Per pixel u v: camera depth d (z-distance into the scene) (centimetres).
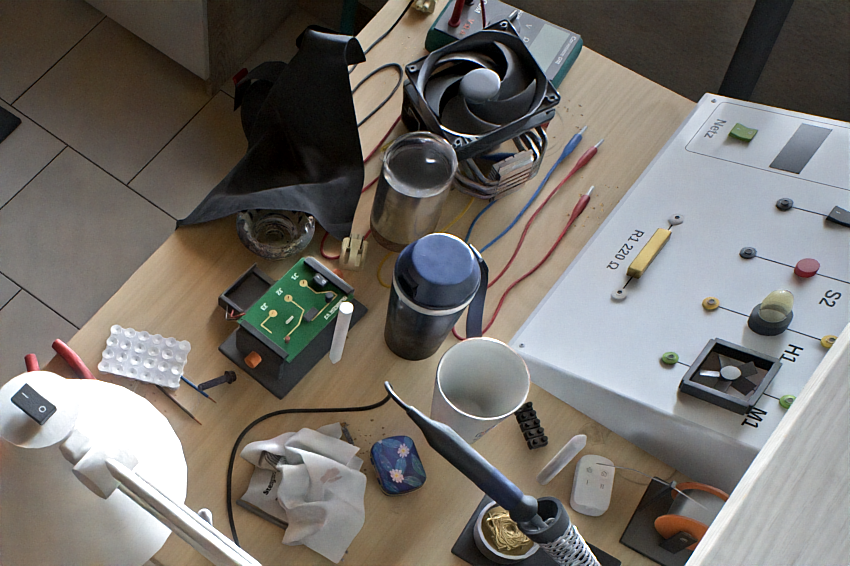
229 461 87.0
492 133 91.7
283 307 88.0
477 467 73.8
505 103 93.0
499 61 97.6
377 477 85.5
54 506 48.0
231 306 91.1
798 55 156.9
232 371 89.3
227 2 189.1
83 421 45.3
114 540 50.5
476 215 98.0
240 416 88.8
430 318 81.7
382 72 105.1
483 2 97.8
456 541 83.2
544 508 76.8
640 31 169.6
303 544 83.9
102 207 194.8
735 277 87.4
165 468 52.8
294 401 89.5
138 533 51.3
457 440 73.3
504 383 83.4
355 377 90.6
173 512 42.6
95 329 92.2
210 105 205.4
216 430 88.2
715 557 47.4
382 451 85.6
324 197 96.4
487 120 93.8
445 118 94.6
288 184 98.4
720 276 87.7
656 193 94.5
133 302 93.5
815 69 157.0
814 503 48.6
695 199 93.0
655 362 84.3
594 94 104.0
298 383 90.3
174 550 83.5
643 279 89.4
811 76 158.2
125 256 190.4
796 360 81.7
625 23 170.2
